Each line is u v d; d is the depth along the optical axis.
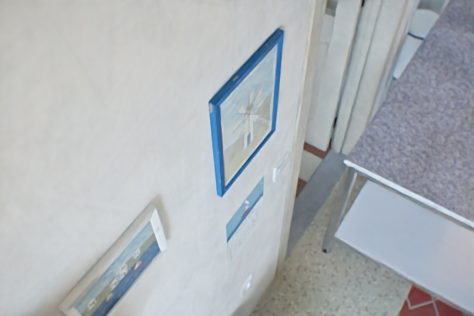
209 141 0.997
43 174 0.607
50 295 0.751
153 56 0.691
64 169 0.638
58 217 0.675
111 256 0.832
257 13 0.912
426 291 2.269
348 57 2.383
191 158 0.961
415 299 2.435
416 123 2.003
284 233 2.116
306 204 2.777
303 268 2.548
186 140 0.905
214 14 0.781
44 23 0.500
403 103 2.070
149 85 0.716
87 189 0.704
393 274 2.519
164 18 0.671
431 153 1.911
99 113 0.646
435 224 2.424
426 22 3.031
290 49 1.153
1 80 0.487
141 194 0.852
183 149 0.912
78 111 0.608
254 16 0.907
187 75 0.797
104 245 0.824
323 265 2.556
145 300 1.104
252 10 0.889
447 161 1.887
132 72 0.666
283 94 1.263
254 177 1.386
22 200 0.596
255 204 1.528
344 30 2.239
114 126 0.689
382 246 2.359
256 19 0.920
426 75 2.166
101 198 0.747
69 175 0.653
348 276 2.517
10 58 0.484
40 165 0.594
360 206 2.493
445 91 2.106
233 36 0.872
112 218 0.804
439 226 2.417
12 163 0.553
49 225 0.666
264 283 2.339
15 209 0.593
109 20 0.580
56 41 0.525
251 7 0.880
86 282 0.806
